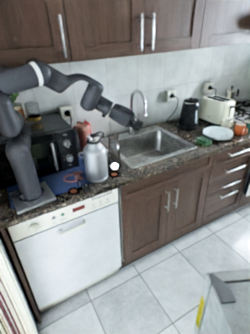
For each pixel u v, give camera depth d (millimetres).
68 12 1092
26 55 1084
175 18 1373
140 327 1542
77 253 1472
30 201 1165
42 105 1533
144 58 1742
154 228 1769
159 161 1515
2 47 1036
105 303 1674
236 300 821
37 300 1481
